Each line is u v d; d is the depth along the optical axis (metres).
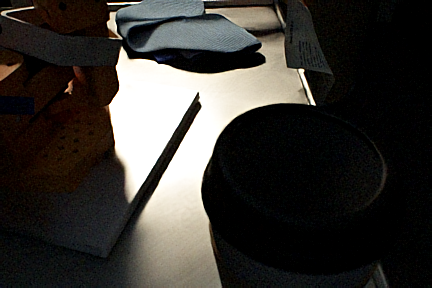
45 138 0.260
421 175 1.438
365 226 0.108
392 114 1.712
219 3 0.486
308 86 0.337
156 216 0.246
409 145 1.560
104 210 0.239
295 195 0.116
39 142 0.255
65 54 0.237
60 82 0.259
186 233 0.236
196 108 0.330
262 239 0.111
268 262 0.112
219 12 0.475
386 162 0.124
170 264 0.221
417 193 1.375
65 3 0.222
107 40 0.251
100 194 0.249
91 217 0.235
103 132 0.271
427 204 1.337
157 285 0.211
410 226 1.272
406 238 1.238
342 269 0.110
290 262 0.110
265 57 0.391
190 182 0.267
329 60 1.607
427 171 1.452
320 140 0.135
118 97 0.329
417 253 1.197
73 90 0.279
